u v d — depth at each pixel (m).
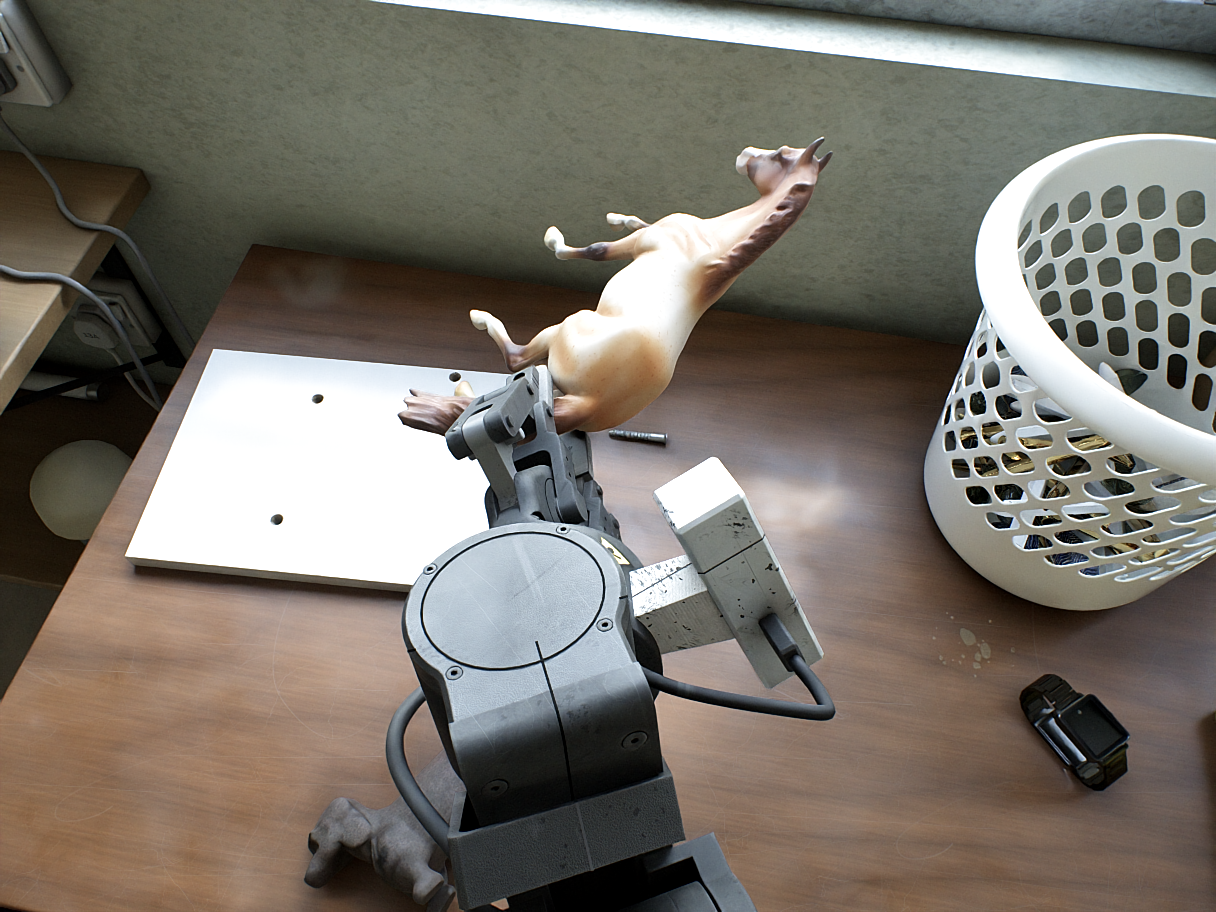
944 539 0.737
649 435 0.781
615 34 0.672
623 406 0.437
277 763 0.641
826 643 0.690
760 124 0.713
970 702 0.666
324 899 0.595
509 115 0.750
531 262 0.891
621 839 0.212
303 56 0.739
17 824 0.619
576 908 0.264
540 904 0.238
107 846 0.612
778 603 0.312
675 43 0.669
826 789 0.633
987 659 0.683
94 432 1.175
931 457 0.725
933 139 0.695
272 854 0.610
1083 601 0.670
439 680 0.218
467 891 0.199
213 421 0.777
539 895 0.240
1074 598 0.667
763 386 0.819
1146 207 0.710
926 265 0.801
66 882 0.600
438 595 0.239
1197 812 0.626
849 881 0.602
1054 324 0.831
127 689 0.669
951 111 0.673
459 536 0.719
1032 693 0.656
